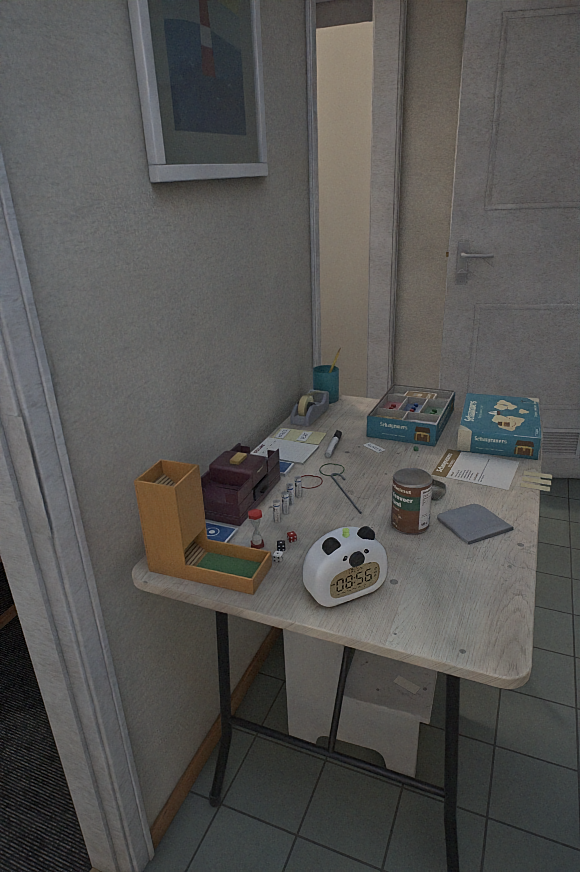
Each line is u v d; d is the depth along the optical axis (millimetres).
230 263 1324
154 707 1263
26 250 797
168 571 1046
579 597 2027
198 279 1209
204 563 1072
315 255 1768
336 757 1228
